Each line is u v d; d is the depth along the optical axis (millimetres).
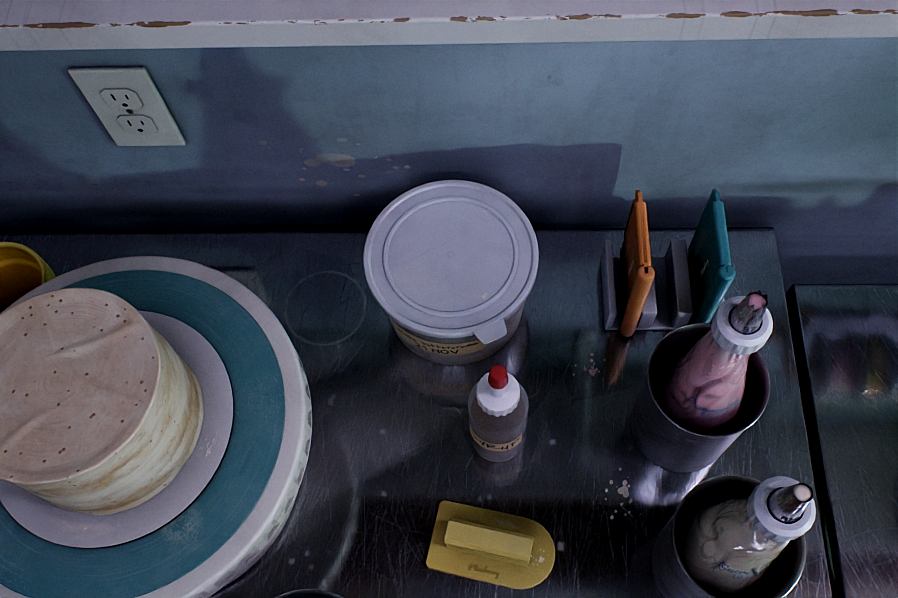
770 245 961
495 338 806
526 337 926
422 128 857
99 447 619
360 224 1027
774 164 902
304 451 742
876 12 424
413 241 854
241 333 763
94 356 648
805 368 905
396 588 823
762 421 877
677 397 756
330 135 870
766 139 864
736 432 736
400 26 437
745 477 720
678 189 948
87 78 788
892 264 1095
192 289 784
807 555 821
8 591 680
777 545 624
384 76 788
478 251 847
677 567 712
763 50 749
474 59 765
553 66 772
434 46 751
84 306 666
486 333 808
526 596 816
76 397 635
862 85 788
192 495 701
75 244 997
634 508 846
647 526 838
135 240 996
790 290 950
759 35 439
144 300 781
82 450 617
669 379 770
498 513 844
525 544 798
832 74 775
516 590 818
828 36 439
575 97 810
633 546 831
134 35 446
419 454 877
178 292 783
